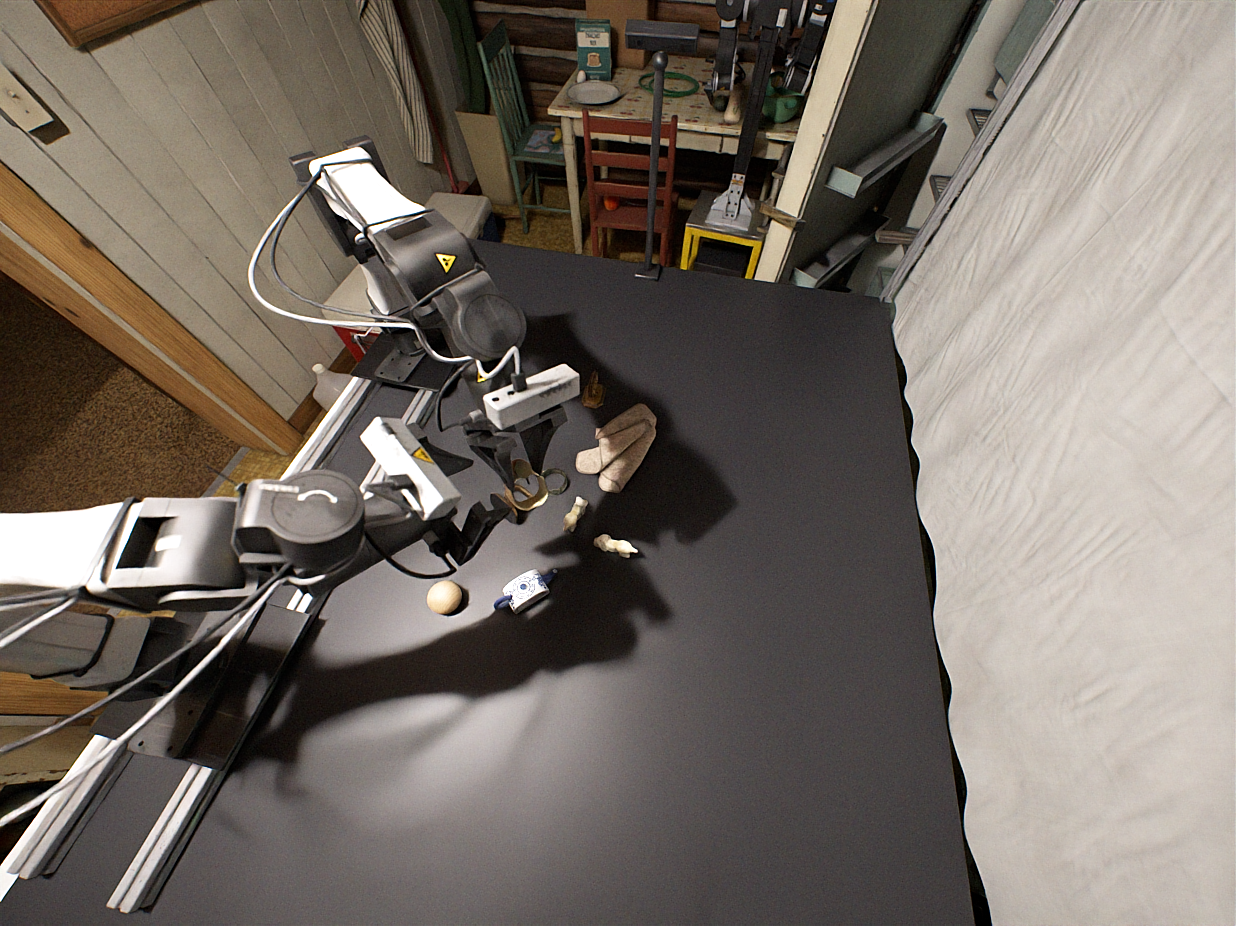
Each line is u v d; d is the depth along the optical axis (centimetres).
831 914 51.1
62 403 203.0
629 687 63.2
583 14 237.7
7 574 27.0
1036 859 45.6
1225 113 42.3
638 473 81.8
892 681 64.0
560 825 55.1
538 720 60.9
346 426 85.0
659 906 51.3
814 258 150.6
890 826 55.4
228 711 57.9
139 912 50.6
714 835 54.7
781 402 91.0
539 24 243.4
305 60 165.0
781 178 115.7
